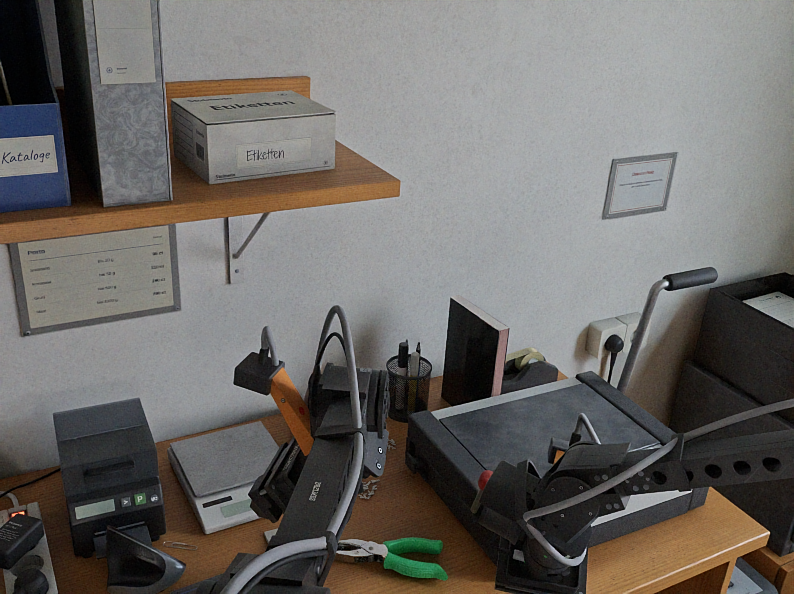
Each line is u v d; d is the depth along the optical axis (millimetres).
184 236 1277
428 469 1321
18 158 855
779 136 1849
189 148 1029
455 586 1132
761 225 1950
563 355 1806
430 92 1379
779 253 2029
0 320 1196
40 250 1179
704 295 1956
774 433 783
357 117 1334
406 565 1133
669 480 820
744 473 796
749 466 804
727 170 1813
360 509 1263
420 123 1395
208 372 1397
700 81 1663
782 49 1738
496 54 1410
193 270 1308
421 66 1351
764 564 1827
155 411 1380
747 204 1893
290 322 1434
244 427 1381
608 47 1518
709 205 1832
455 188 1484
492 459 1247
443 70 1374
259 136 1000
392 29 1300
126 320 1289
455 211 1505
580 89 1527
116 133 875
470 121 1441
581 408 1388
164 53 1153
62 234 874
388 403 896
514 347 1723
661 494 1233
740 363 1845
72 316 1241
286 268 1387
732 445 794
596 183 1643
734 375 1865
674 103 1654
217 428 1432
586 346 1824
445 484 1259
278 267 1378
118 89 858
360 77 1308
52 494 1254
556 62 1476
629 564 1189
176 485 1289
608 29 1501
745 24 1658
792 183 1940
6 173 855
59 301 1223
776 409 781
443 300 1579
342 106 1314
